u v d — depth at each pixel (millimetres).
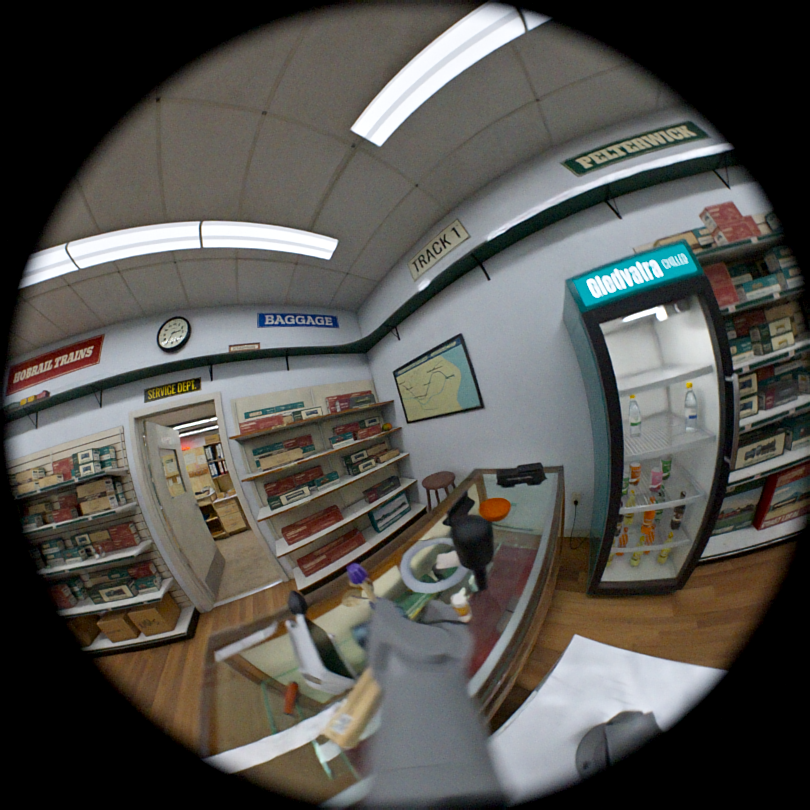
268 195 498
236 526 1990
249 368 1406
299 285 1560
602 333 394
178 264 447
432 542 513
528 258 875
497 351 1233
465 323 1364
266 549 1105
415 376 1875
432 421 1837
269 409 1420
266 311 1572
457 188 855
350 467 1778
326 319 2130
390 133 328
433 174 712
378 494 1894
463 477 1678
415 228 1287
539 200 619
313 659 89
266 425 1288
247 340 1405
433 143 437
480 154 504
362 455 2018
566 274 741
